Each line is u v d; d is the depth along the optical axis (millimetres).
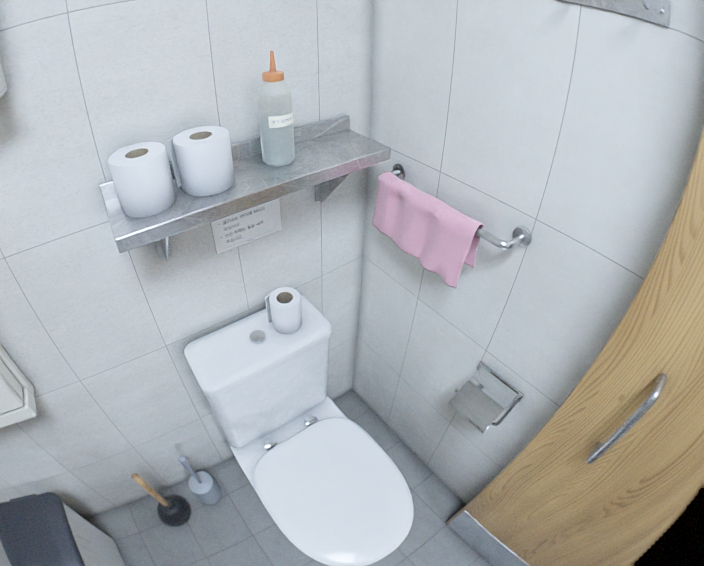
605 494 456
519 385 781
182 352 948
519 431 805
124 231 575
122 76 602
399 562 925
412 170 910
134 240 576
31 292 645
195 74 679
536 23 529
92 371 803
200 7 627
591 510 485
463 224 727
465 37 661
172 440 1083
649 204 449
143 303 818
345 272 1201
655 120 408
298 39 769
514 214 693
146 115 658
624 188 484
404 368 1201
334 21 797
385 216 930
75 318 727
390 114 913
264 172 741
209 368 854
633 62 411
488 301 812
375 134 985
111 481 1003
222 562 939
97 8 527
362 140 873
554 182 598
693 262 319
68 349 743
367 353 1393
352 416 1493
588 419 501
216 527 1064
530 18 535
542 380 716
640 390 405
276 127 715
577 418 523
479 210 769
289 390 990
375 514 783
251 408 927
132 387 897
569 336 637
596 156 514
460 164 777
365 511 792
